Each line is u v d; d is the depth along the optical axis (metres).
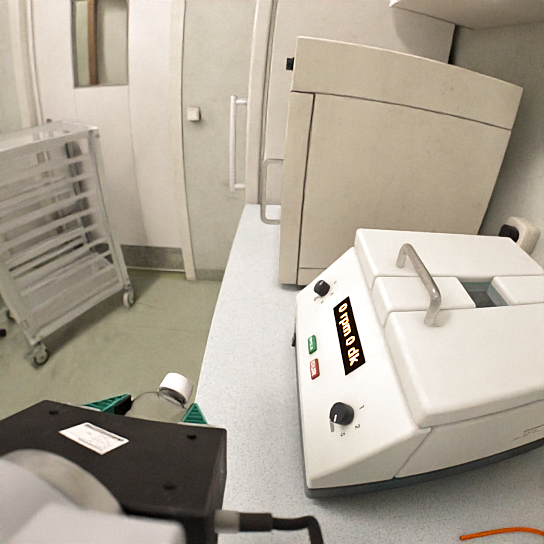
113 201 1.633
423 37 0.855
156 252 1.866
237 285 0.648
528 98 0.604
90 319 1.438
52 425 0.109
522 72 0.614
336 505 0.303
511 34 0.633
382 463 0.251
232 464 0.328
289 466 0.341
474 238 0.486
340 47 0.436
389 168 0.558
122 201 1.646
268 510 0.285
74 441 0.104
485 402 0.221
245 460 0.337
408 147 0.542
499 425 0.255
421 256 0.410
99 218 1.666
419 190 0.591
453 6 0.618
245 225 0.882
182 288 1.845
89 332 1.362
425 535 0.275
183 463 0.116
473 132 0.543
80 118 1.339
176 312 1.657
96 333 1.371
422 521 0.291
